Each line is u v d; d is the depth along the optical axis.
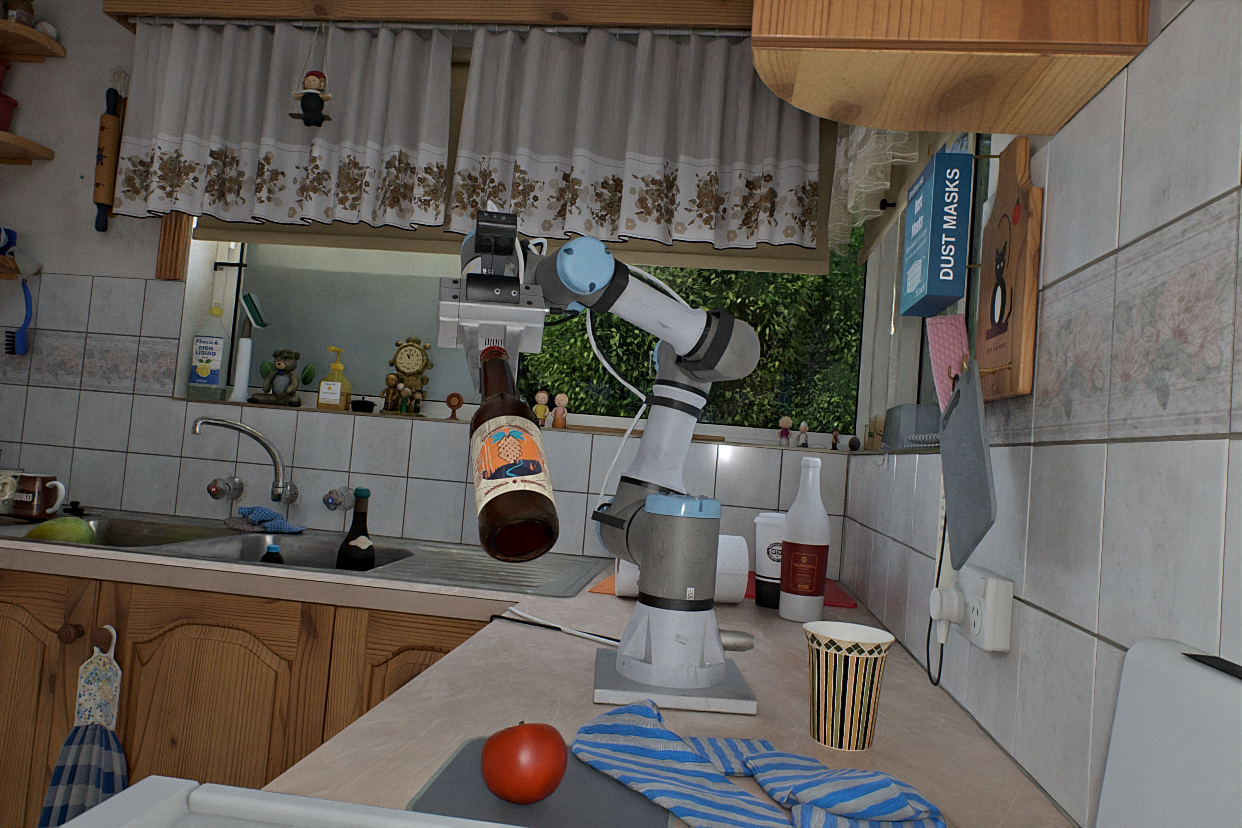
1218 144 0.522
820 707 0.786
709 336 0.964
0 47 2.184
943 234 0.910
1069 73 0.673
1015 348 0.820
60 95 2.214
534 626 1.186
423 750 0.690
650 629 0.902
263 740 1.413
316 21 2.033
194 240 2.159
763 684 0.979
